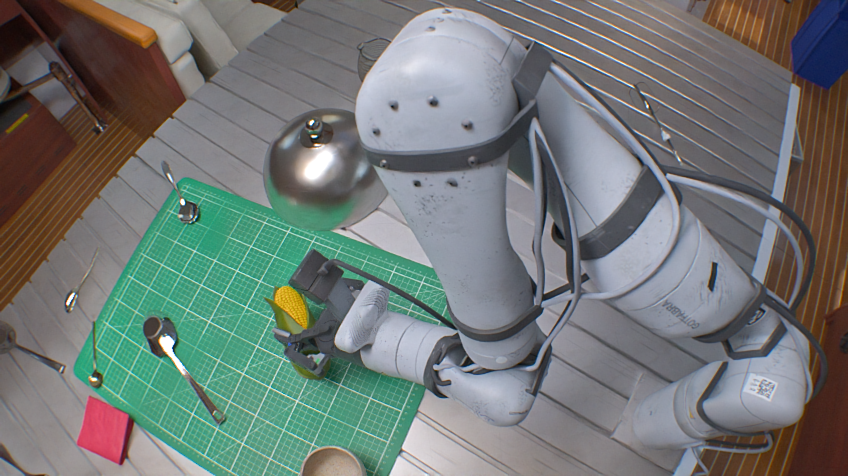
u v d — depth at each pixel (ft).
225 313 2.526
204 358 2.409
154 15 3.556
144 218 2.830
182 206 2.831
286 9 7.729
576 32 3.514
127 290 2.591
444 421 2.271
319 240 2.717
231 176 2.950
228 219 2.794
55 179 6.261
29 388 2.299
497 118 0.806
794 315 1.211
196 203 2.854
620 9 3.682
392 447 2.207
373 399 2.316
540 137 0.875
